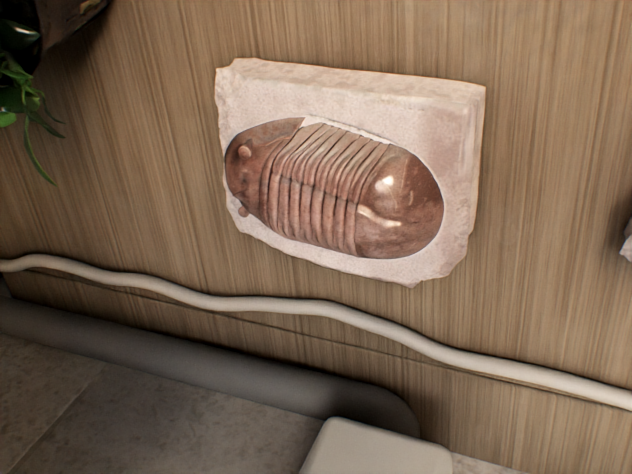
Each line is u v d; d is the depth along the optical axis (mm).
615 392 244
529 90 202
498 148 216
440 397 289
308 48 224
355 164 205
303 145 211
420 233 211
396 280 236
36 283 367
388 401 280
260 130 220
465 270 247
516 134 211
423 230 210
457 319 261
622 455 265
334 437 245
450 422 294
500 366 258
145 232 308
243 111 223
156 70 255
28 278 367
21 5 201
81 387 362
